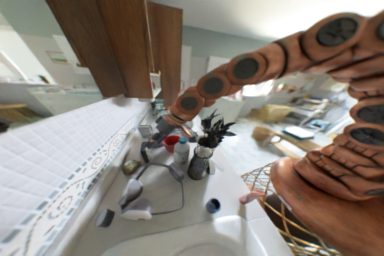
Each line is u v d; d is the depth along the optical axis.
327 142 2.113
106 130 0.355
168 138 0.539
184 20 1.452
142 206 0.253
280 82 2.583
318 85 2.700
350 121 2.227
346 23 0.137
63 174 0.214
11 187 0.145
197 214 0.291
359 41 0.141
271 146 1.817
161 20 0.688
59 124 0.209
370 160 0.222
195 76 2.132
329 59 0.163
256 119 3.161
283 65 0.170
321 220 0.244
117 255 0.207
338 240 0.222
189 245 0.234
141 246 0.220
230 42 1.834
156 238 0.233
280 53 0.161
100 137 0.325
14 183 0.148
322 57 0.157
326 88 2.487
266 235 0.261
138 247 0.219
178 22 0.708
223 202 0.325
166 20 0.692
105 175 0.324
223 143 1.791
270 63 0.169
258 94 2.645
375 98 0.186
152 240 0.229
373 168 0.225
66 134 0.222
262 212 0.307
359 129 0.217
